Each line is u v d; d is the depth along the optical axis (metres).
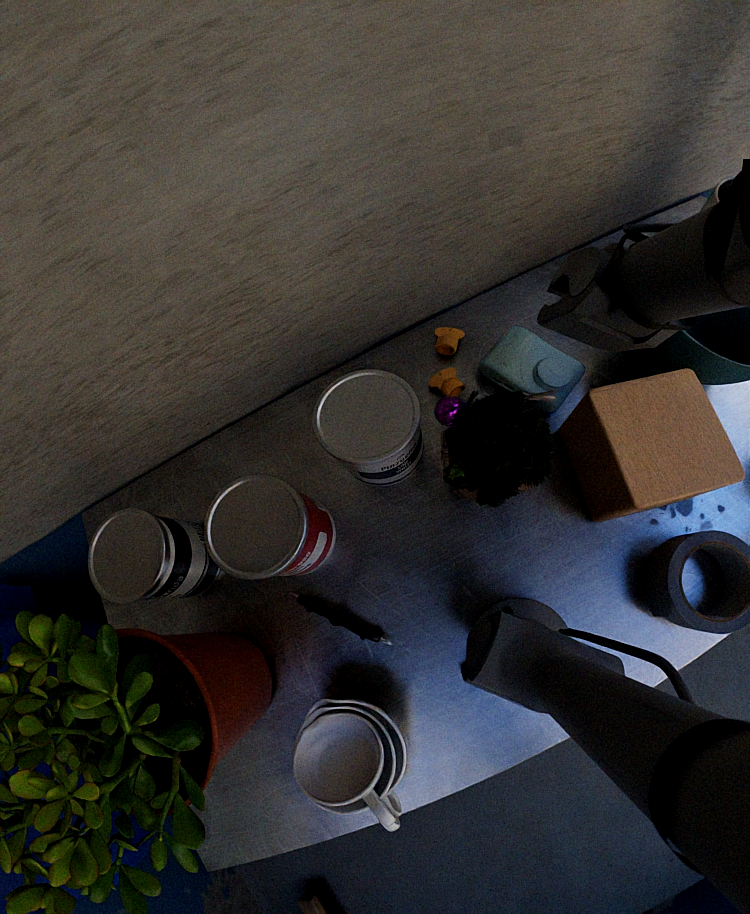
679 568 0.332
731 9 0.236
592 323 0.293
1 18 0.113
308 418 0.514
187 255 0.301
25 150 0.176
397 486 0.461
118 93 0.176
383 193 0.333
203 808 0.224
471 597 0.404
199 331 0.380
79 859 0.145
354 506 0.462
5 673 0.208
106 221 0.243
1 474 0.398
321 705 0.347
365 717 0.337
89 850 0.153
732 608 0.320
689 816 0.068
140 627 0.460
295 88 0.221
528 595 0.393
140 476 0.553
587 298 0.261
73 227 0.233
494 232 0.444
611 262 0.242
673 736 0.094
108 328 0.322
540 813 0.917
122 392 0.397
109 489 0.542
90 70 0.158
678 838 0.070
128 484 0.555
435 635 0.397
